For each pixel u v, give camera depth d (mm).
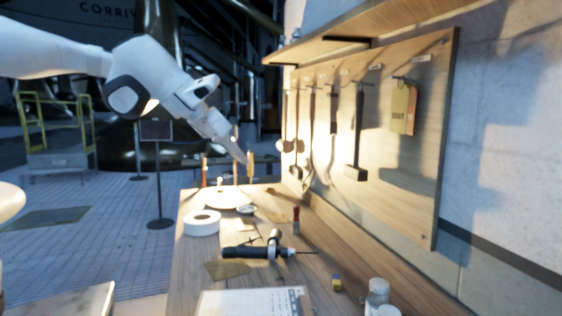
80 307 948
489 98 683
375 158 1063
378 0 718
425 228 848
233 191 1944
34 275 2693
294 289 953
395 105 862
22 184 4968
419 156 859
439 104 786
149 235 3385
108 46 22813
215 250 1196
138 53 619
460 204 763
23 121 5032
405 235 928
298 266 1092
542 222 602
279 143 1921
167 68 644
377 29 958
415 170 876
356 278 1030
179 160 6271
